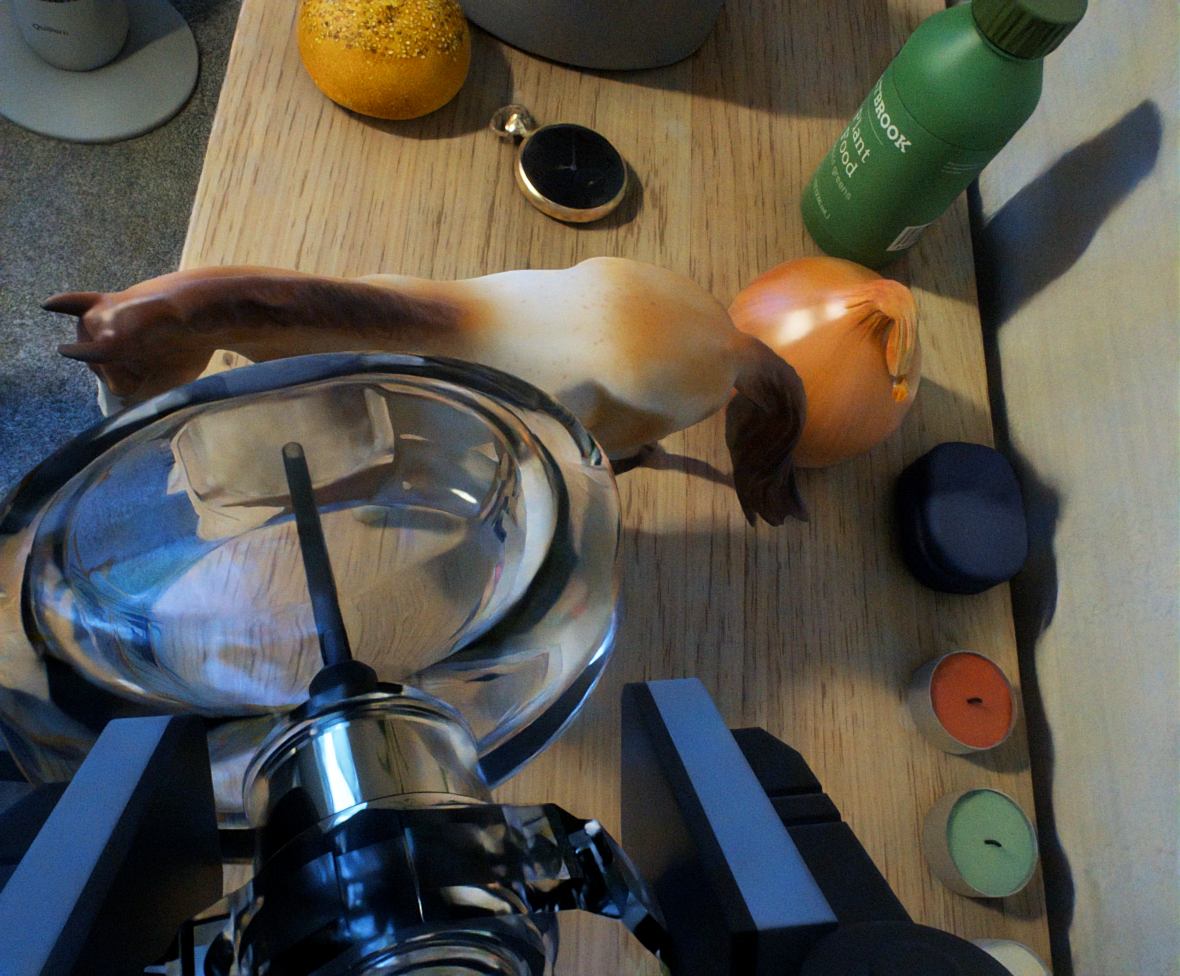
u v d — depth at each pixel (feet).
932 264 1.600
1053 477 1.460
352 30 1.341
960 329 1.567
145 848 0.238
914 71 1.270
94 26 3.966
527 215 1.435
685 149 1.554
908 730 1.301
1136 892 1.209
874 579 1.368
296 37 1.442
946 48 1.242
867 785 1.260
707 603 1.292
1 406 3.734
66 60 4.050
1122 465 1.330
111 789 0.248
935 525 1.326
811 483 1.397
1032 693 1.439
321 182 1.367
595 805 1.165
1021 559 1.338
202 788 0.293
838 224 1.487
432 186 1.411
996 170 1.713
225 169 1.337
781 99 1.644
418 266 1.360
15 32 4.156
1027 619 1.472
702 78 1.616
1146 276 1.337
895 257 1.538
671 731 0.275
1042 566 1.456
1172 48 1.350
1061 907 1.325
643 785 0.287
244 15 1.432
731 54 1.652
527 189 1.423
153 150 4.272
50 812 0.262
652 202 1.501
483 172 1.442
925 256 1.603
